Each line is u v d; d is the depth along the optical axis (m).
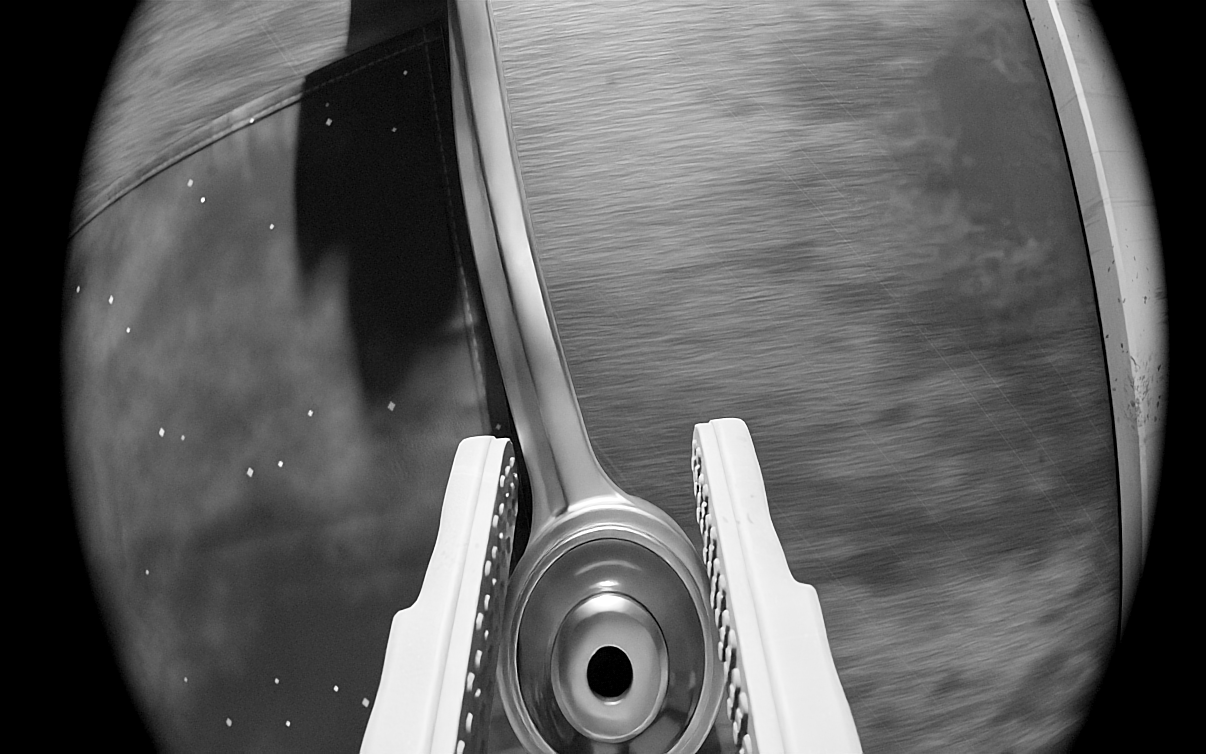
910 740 0.123
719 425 0.103
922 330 0.134
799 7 0.144
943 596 0.127
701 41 0.144
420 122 0.142
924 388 0.132
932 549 0.128
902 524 0.129
